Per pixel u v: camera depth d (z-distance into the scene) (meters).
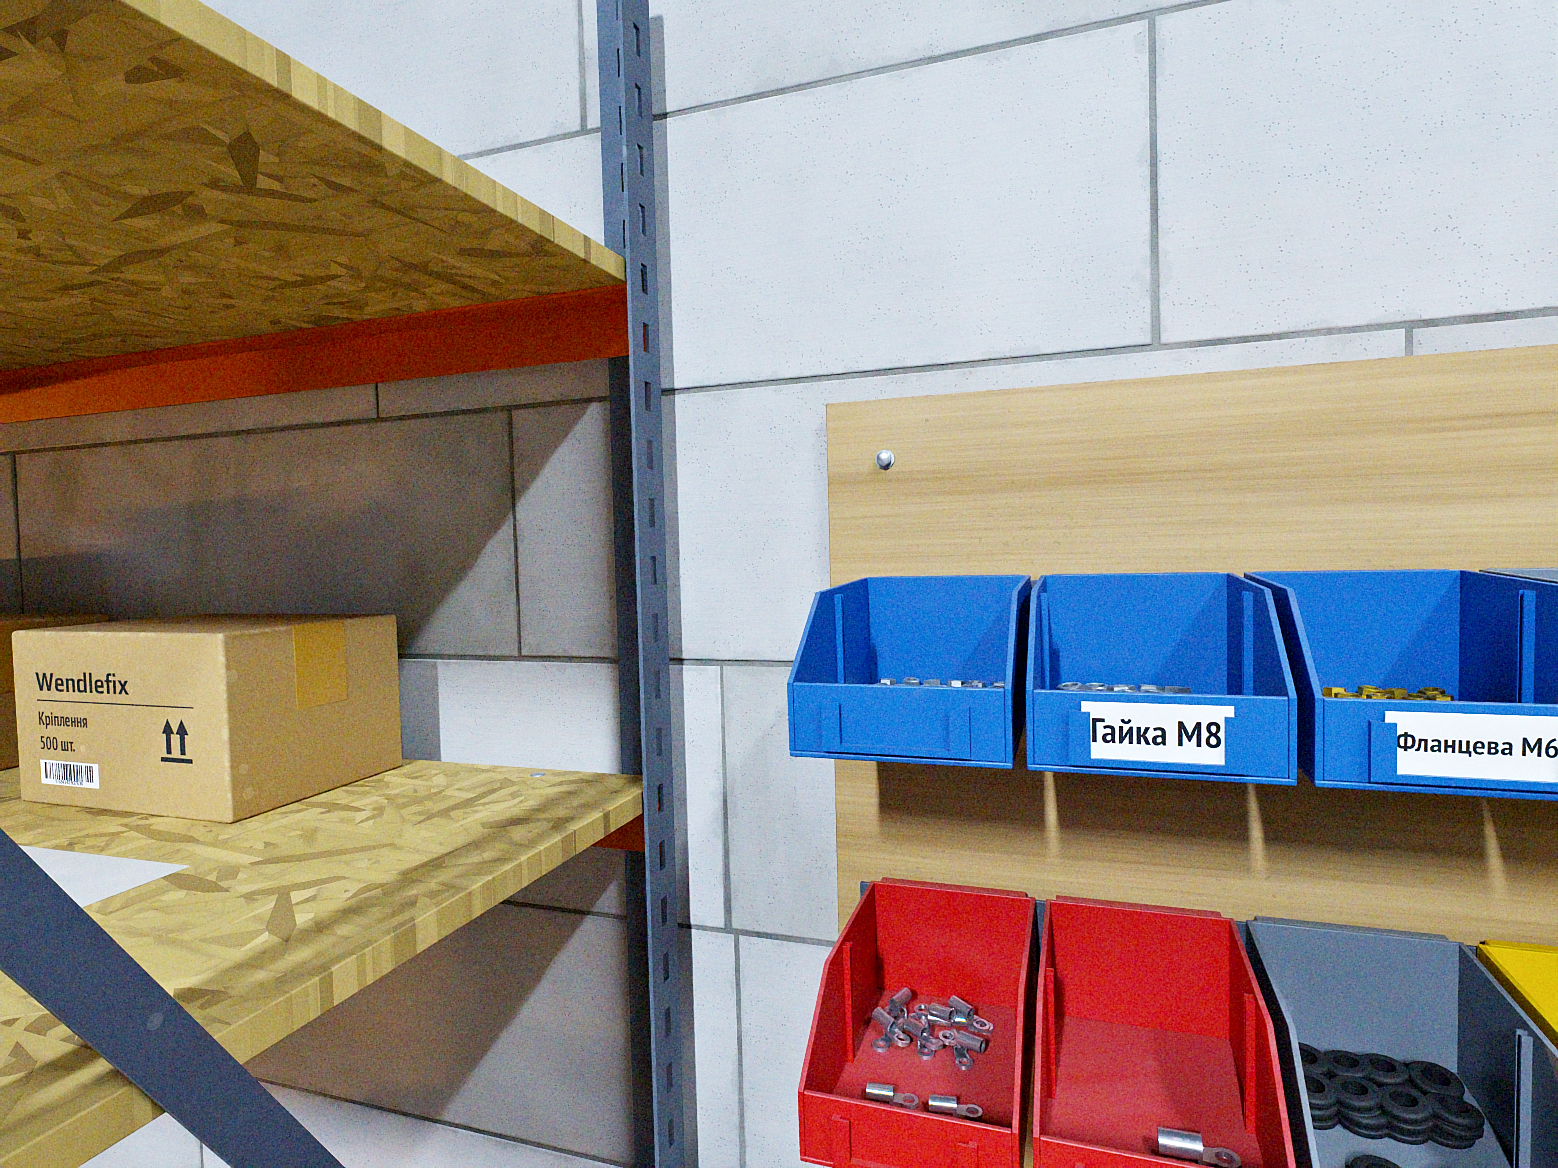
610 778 0.639
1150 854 0.540
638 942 0.654
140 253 0.512
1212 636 0.507
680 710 0.660
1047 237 0.559
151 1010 0.281
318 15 0.746
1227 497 0.517
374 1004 0.773
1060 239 0.557
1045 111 0.557
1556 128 0.472
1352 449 0.495
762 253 0.623
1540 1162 0.390
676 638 0.659
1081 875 0.554
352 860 0.481
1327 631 0.487
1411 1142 0.424
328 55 0.744
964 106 0.573
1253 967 0.487
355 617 0.655
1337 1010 0.494
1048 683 0.459
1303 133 0.511
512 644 0.709
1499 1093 0.428
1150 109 0.538
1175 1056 0.500
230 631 0.559
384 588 0.749
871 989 0.568
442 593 0.730
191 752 0.559
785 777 0.635
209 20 0.310
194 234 0.485
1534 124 0.475
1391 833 0.497
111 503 0.856
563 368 0.681
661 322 0.651
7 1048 0.303
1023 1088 0.429
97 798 0.591
